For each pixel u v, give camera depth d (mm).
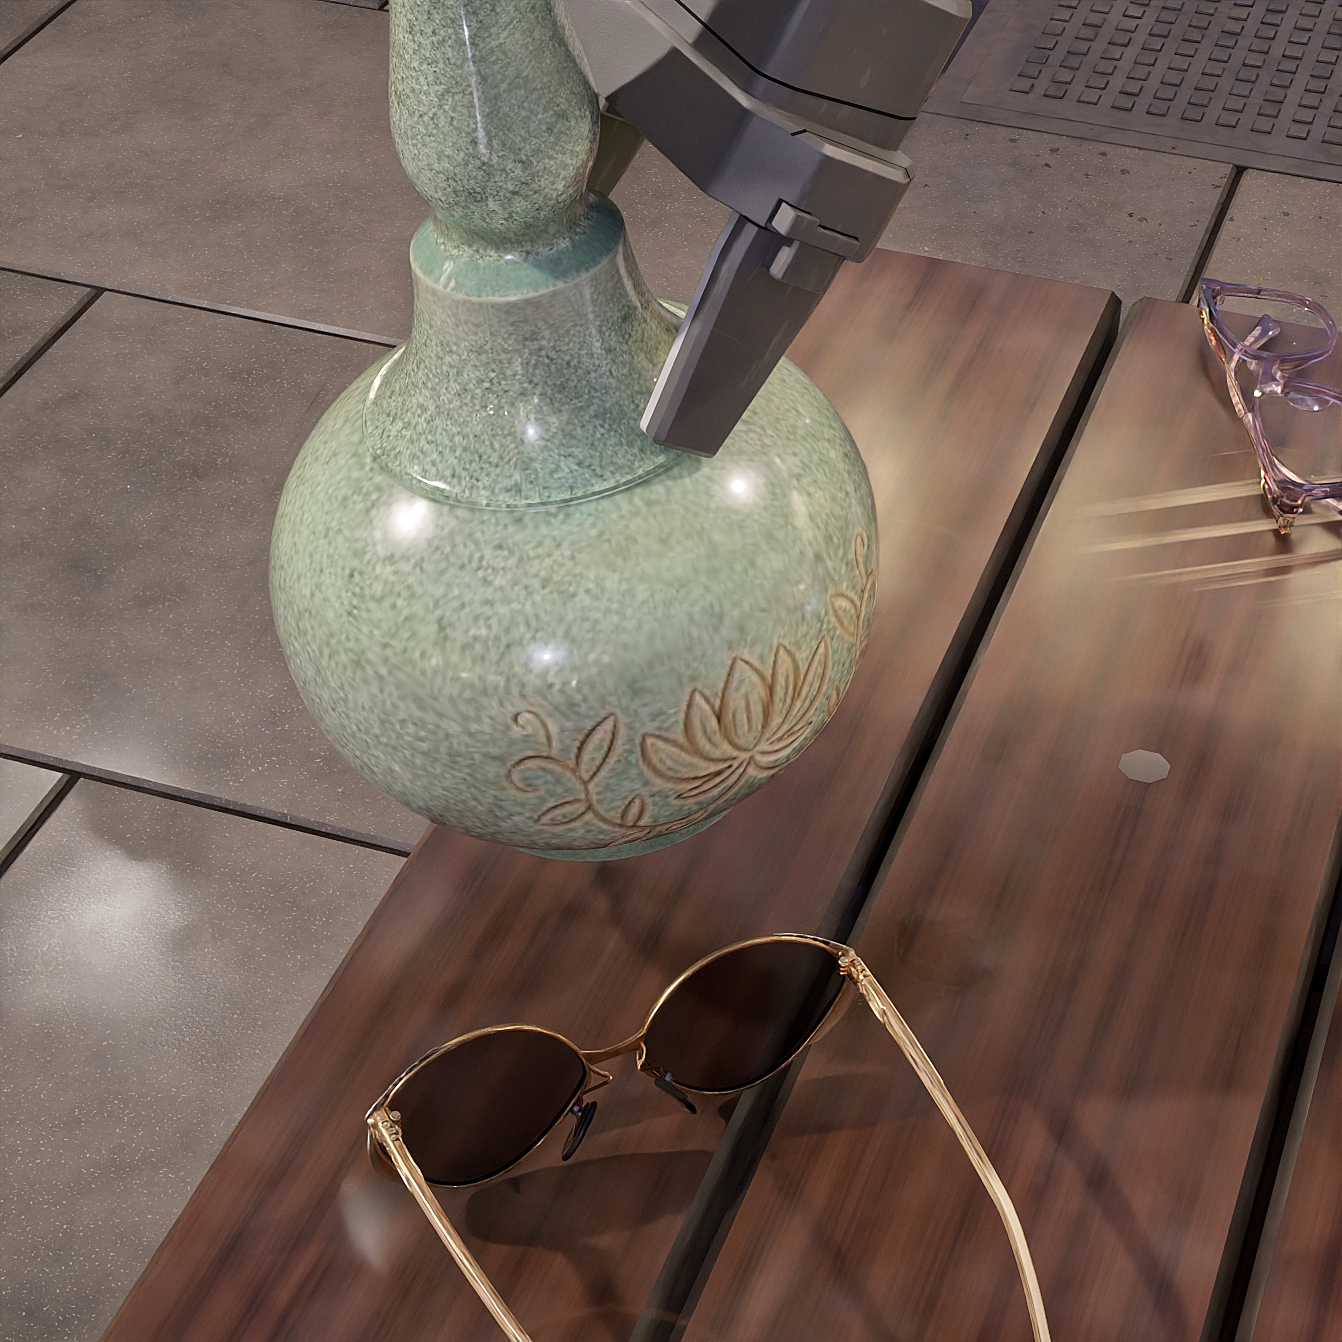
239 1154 773
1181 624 960
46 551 2295
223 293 2604
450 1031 809
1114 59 2979
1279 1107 808
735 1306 735
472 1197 762
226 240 2678
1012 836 877
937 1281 742
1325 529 1004
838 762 902
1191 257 2674
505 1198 762
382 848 2031
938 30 704
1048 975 830
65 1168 1788
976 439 1045
